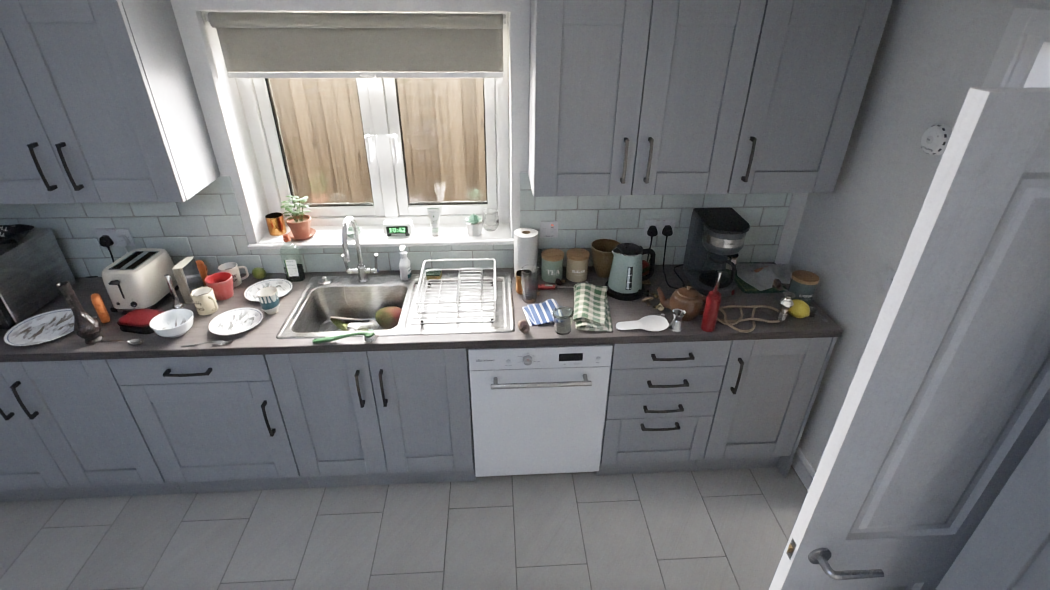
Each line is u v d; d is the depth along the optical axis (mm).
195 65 2101
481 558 2258
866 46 1914
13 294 2127
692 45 1886
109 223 2391
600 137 2029
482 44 2192
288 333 2124
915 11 1871
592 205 2489
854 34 1901
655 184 2127
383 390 2164
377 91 2369
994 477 1122
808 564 1239
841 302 2309
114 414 2190
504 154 2544
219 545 2301
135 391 2139
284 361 2110
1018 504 924
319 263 2552
